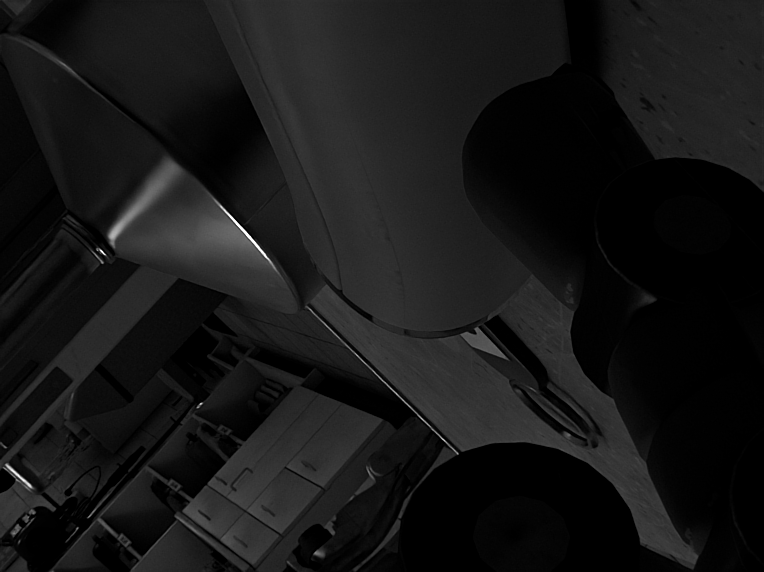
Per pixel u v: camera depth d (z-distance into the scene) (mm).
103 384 7052
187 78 287
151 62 287
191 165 286
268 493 6675
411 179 191
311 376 7373
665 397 141
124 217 305
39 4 304
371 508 5292
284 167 207
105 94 286
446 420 497
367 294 232
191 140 286
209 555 7279
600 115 156
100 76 287
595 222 147
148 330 7088
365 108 176
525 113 156
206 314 7266
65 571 7935
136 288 1876
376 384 6615
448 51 170
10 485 9824
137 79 286
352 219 204
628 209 148
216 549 6605
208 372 9604
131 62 287
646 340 143
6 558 10309
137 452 9723
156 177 292
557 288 154
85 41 290
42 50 293
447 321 240
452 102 179
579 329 155
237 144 288
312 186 202
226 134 288
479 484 110
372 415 6510
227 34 175
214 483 7171
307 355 7262
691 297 142
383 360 491
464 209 202
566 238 151
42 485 1914
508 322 355
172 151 285
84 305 1951
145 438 10107
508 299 247
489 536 107
